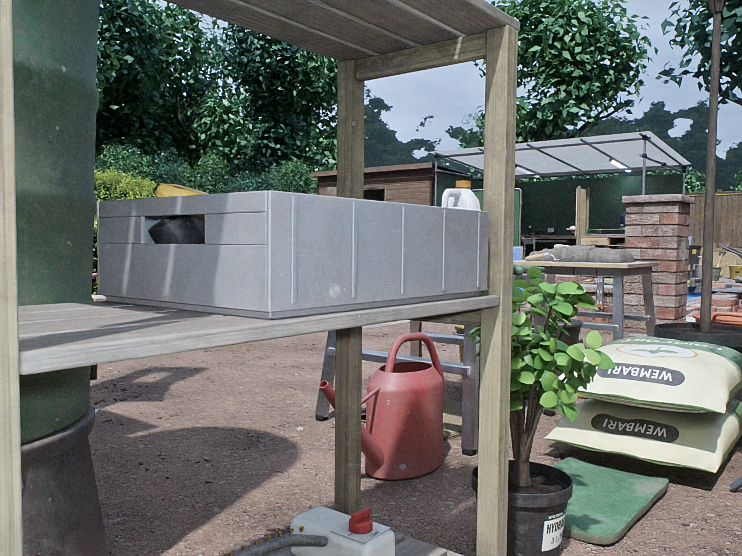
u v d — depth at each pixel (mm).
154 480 1638
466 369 1871
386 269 741
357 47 1048
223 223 638
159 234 788
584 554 1263
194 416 2247
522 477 1243
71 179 999
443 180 15032
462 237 870
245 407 2374
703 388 1633
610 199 15351
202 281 661
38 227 935
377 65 1077
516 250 10523
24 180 911
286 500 1516
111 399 2479
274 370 3075
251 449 1892
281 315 624
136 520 1399
